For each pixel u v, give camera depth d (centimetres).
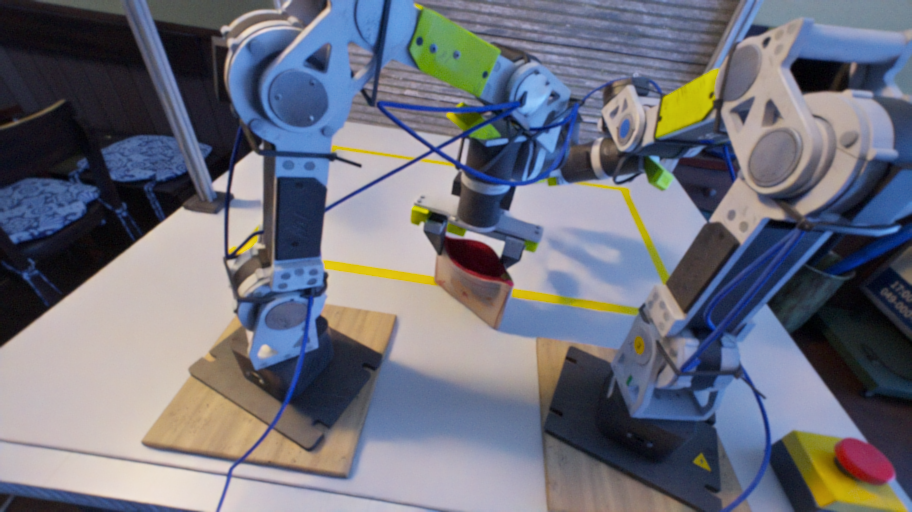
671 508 37.6
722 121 31.0
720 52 83.3
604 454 40.0
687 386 33.4
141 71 159.9
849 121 20.6
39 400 40.4
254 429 39.2
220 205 68.2
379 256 63.5
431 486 37.8
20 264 111.0
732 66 27.4
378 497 36.6
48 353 44.5
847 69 25.6
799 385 52.0
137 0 49.4
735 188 27.8
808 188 22.5
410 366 47.9
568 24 85.4
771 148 23.7
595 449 40.3
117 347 45.9
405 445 40.5
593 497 37.5
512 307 57.6
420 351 49.8
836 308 181.2
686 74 89.0
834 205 21.6
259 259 34.5
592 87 93.0
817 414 48.8
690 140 37.2
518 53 33.0
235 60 22.4
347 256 62.7
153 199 153.4
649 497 38.1
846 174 20.6
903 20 117.0
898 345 166.4
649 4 81.5
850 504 35.7
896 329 185.9
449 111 29.5
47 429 38.4
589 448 40.3
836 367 169.3
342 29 23.2
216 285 55.0
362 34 23.8
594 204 84.3
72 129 117.8
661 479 38.7
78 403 40.6
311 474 37.5
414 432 41.6
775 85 24.0
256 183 76.8
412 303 56.1
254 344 34.9
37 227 117.2
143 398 41.6
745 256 27.6
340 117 27.5
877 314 187.2
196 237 62.5
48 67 164.6
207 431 38.6
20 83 171.3
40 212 122.2
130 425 39.4
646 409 37.3
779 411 48.5
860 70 25.2
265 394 41.2
